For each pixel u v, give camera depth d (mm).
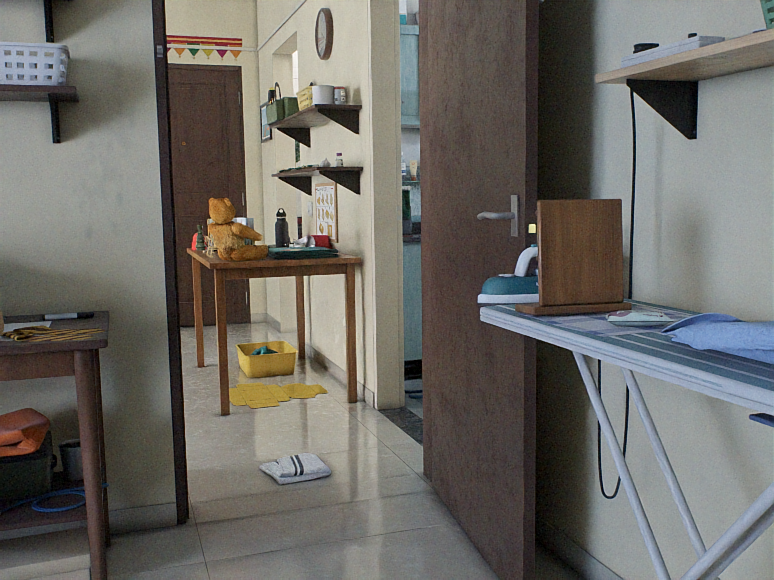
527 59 1856
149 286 2497
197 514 2689
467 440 2431
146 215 2471
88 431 1973
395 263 3916
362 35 3870
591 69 2050
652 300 1864
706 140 1667
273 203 6289
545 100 2275
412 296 4519
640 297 1907
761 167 1529
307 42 4940
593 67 2041
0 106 2310
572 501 2251
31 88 2125
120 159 2430
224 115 6551
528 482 1980
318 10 4644
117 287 2467
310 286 5216
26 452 2113
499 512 2164
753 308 1567
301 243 4527
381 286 3906
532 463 1976
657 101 1664
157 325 2518
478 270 2261
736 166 1590
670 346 1211
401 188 3897
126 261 2467
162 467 2571
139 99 2429
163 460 2569
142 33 2411
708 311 1688
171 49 6355
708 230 1675
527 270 1916
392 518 2630
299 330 5219
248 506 2752
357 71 3979
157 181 2471
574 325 1413
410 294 4514
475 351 2318
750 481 1599
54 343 1894
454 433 2569
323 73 4612
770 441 1544
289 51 5936
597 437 2113
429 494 2836
